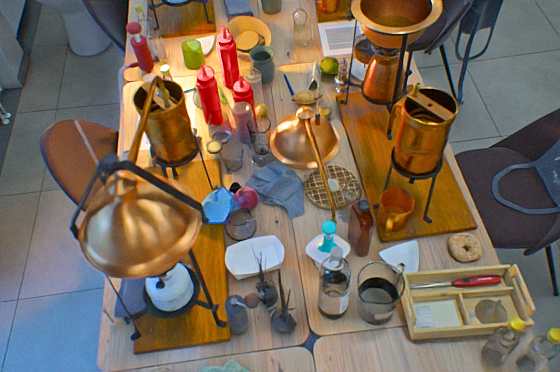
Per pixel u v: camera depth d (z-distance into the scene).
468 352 1.381
